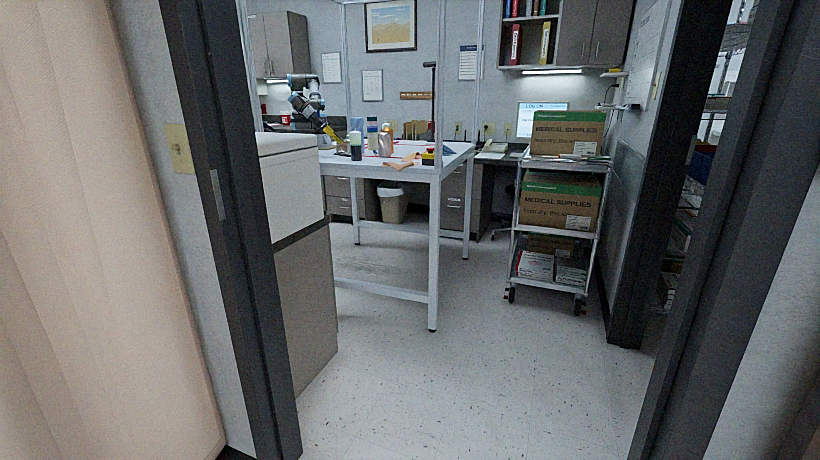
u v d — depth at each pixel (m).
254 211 0.928
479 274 2.562
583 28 2.567
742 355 0.508
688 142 1.445
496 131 3.338
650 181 1.539
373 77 3.616
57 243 0.781
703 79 1.365
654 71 1.635
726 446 0.572
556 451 1.285
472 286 2.401
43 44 0.721
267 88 4.145
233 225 0.871
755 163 0.446
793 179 0.426
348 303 2.211
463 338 1.887
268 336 1.018
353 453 1.282
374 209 3.587
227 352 1.026
